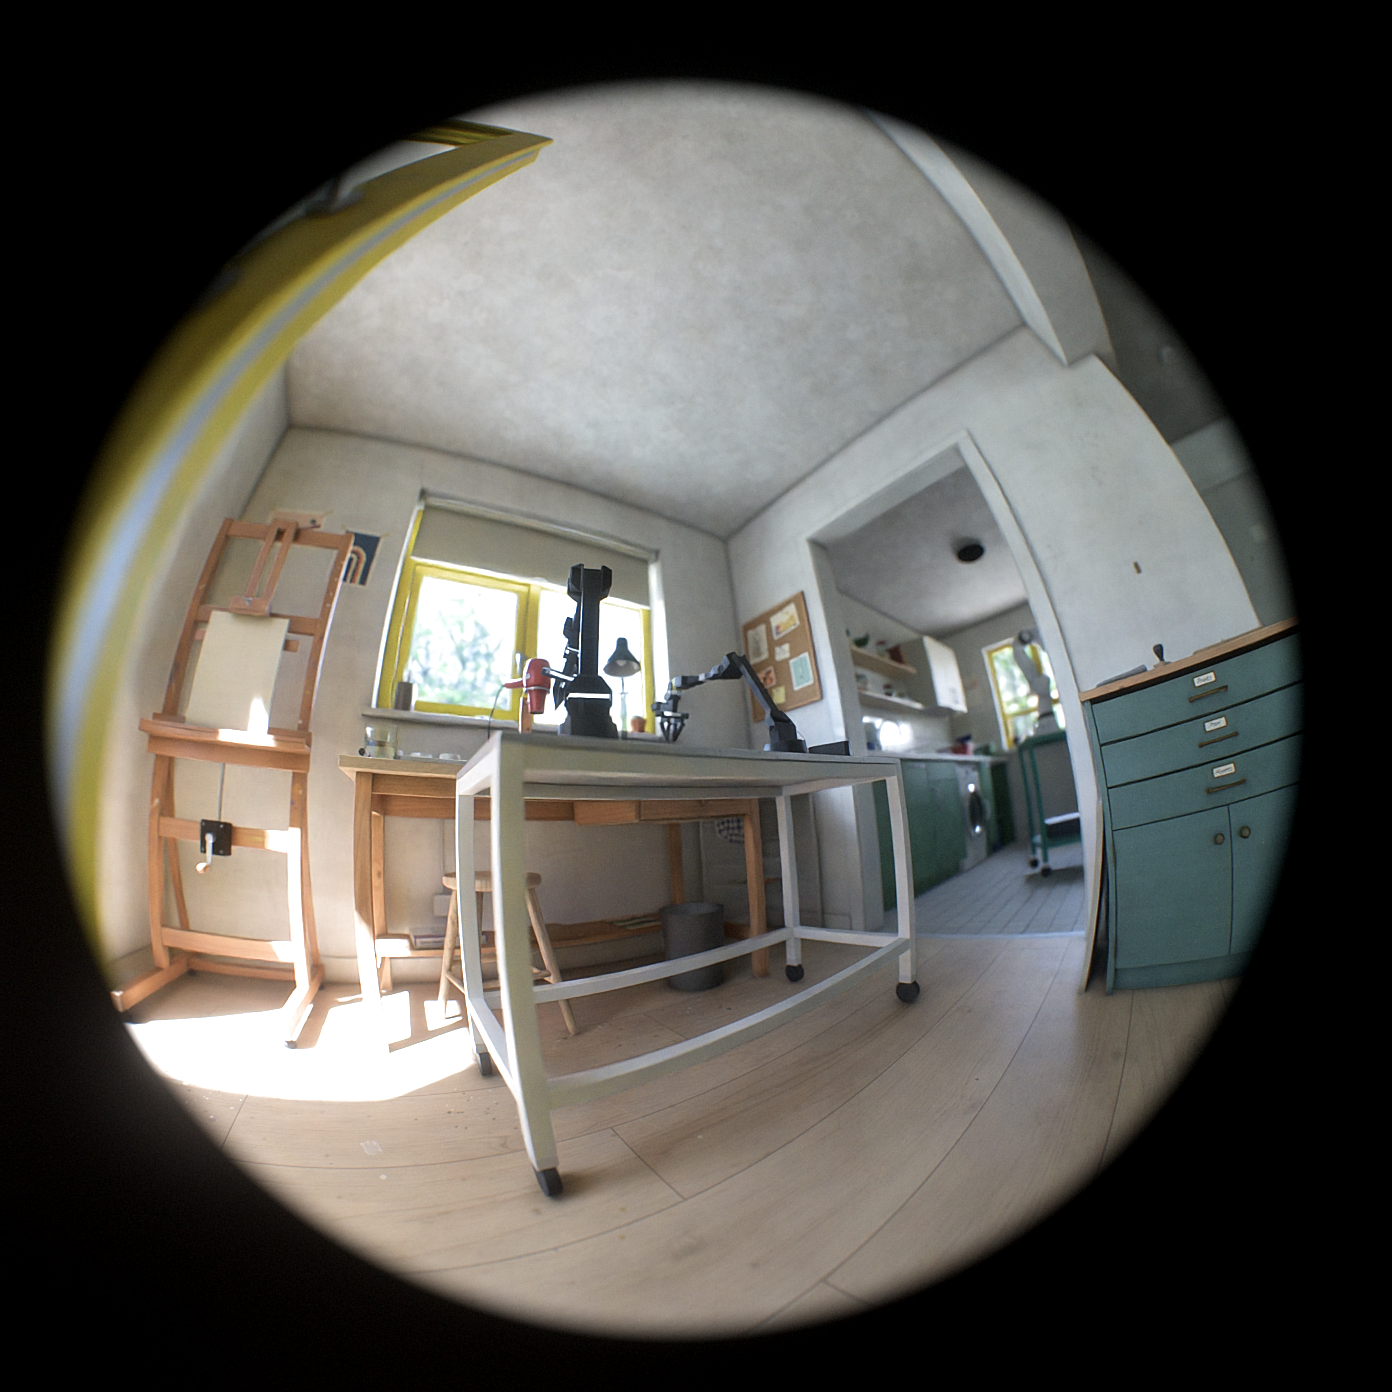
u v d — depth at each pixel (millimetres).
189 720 789
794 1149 471
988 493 1371
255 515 1256
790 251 1014
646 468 2200
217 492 959
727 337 1425
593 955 1670
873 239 905
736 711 2509
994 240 650
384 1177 323
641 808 1326
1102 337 759
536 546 2149
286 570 1327
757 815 1576
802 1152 460
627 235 959
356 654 1458
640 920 1653
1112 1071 344
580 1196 379
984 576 3270
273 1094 408
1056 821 1973
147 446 71
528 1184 392
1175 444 1287
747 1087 695
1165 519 774
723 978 1429
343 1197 246
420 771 951
